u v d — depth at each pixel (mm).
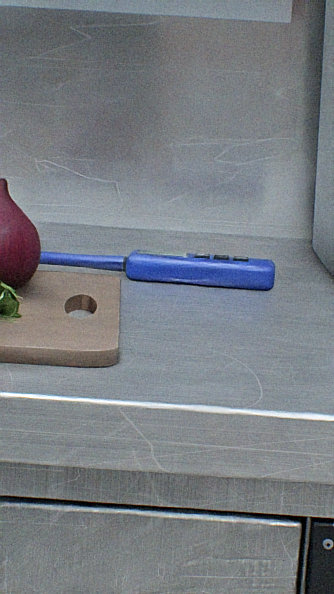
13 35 1436
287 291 1176
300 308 1111
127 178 1458
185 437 821
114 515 841
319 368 923
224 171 1454
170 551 844
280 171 1453
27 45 1437
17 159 1457
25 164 1458
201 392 847
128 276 1177
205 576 846
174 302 1103
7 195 1020
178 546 843
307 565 859
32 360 885
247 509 842
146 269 1173
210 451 822
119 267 1186
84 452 824
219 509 843
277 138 1447
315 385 880
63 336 915
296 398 847
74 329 937
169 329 1008
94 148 1453
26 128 1452
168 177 1457
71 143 1453
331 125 1211
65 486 843
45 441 823
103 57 1437
